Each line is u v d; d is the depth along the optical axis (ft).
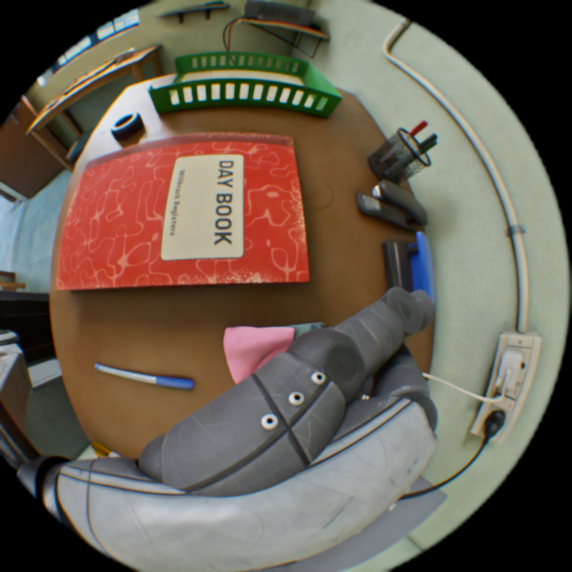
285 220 0.570
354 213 0.720
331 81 1.057
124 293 0.546
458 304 0.626
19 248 1.841
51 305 0.455
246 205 0.551
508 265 0.251
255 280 0.543
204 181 0.531
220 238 0.532
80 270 0.437
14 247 1.713
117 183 0.472
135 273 0.481
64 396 1.353
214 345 0.595
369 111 0.873
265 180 0.567
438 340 0.770
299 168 0.688
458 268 0.615
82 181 0.433
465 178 0.395
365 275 0.710
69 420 1.205
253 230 0.550
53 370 1.472
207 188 0.532
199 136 0.535
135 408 0.518
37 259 2.152
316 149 0.715
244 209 0.549
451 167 0.460
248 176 0.558
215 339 0.596
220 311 0.605
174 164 0.515
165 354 0.563
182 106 0.579
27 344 0.617
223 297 0.609
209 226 0.528
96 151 0.512
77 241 0.435
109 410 0.488
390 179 0.789
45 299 0.991
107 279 0.461
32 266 2.085
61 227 0.478
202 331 0.591
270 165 0.574
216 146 0.544
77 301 0.497
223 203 0.539
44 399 0.864
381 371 0.190
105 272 0.460
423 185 0.736
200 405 0.570
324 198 0.697
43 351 0.854
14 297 0.499
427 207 0.765
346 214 0.711
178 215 0.513
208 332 0.594
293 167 0.589
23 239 1.903
